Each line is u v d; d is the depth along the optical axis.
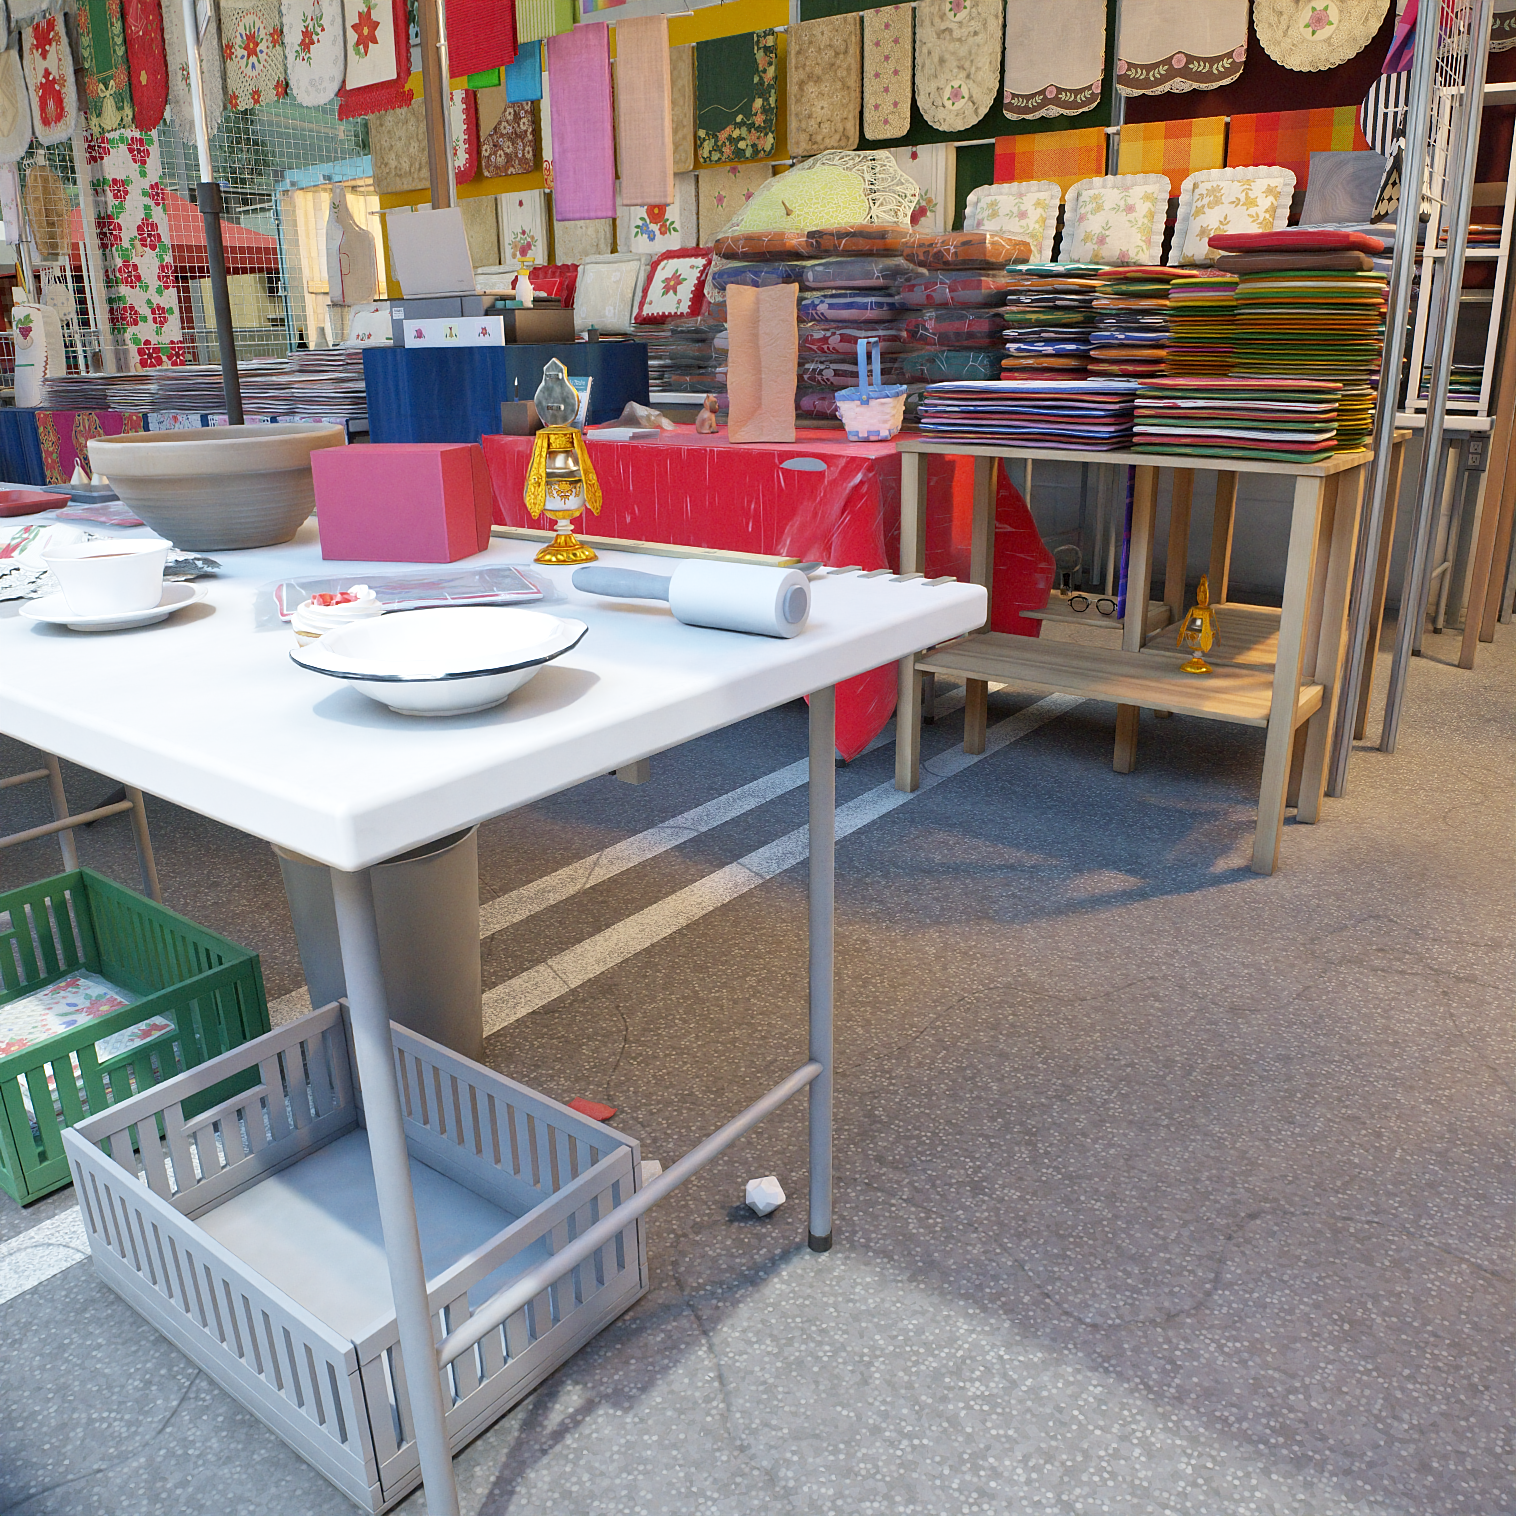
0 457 5.448
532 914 2.221
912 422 3.290
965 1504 1.074
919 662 2.684
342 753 0.702
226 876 2.390
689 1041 1.815
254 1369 1.124
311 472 1.401
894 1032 1.831
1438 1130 1.573
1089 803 2.710
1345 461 2.182
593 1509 1.074
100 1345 1.251
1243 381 2.150
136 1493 1.082
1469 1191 1.456
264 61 4.152
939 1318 1.289
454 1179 1.482
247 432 1.551
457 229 3.418
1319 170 3.980
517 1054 1.785
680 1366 1.232
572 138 3.671
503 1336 1.247
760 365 2.880
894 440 2.972
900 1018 1.869
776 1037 1.822
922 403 3.213
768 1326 1.282
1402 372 3.891
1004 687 3.603
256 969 1.656
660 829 2.596
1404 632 2.915
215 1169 1.426
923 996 1.930
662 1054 1.782
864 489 2.600
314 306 11.145
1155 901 2.238
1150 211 4.334
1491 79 3.768
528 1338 1.189
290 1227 1.404
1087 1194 1.475
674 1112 1.647
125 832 2.612
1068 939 2.104
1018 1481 1.096
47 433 5.102
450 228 3.432
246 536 1.398
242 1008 1.658
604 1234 1.063
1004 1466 1.111
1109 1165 1.526
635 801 2.756
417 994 1.619
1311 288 2.210
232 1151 1.441
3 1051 1.641
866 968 2.018
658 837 2.555
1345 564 2.403
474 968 1.701
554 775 0.739
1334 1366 1.210
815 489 2.702
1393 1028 1.811
